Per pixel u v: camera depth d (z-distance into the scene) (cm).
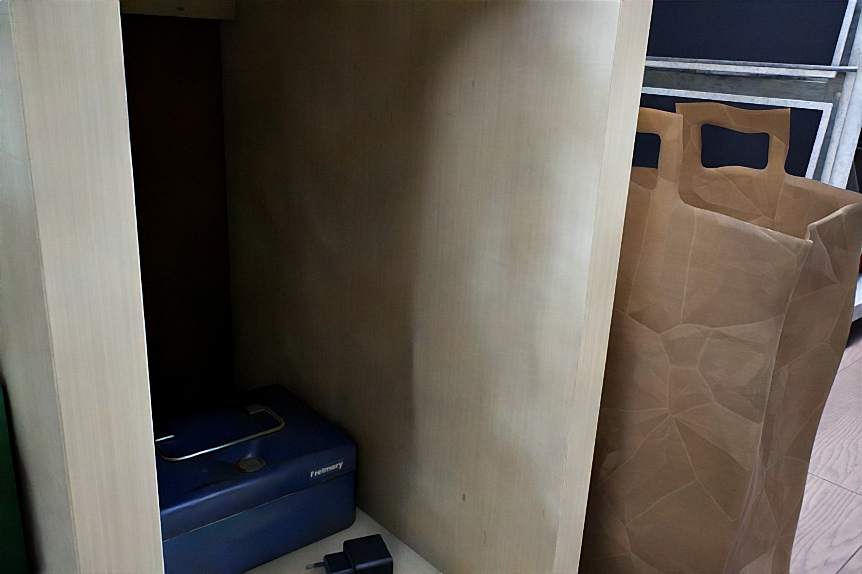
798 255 47.6
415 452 65.0
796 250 47.6
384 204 62.1
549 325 50.9
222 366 88.4
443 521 63.8
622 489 59.7
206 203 81.5
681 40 111.7
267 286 79.6
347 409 72.1
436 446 62.7
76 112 24.8
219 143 80.7
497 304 54.3
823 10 97.3
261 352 83.4
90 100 24.9
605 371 58.8
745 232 49.3
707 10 108.7
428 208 58.0
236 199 81.3
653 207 53.3
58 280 25.8
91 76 24.8
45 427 29.0
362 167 63.4
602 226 47.3
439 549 64.9
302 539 66.7
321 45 64.7
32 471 32.4
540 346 51.9
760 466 61.1
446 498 62.9
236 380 89.5
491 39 50.2
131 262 27.4
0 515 34.1
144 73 73.4
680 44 111.8
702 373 52.7
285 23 68.2
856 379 118.4
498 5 49.2
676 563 58.0
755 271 49.5
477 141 52.9
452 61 53.3
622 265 55.7
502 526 58.2
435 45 54.3
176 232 80.1
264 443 67.2
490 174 52.5
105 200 26.1
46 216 25.0
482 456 58.5
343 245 67.6
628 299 55.7
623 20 43.2
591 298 48.7
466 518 61.4
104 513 29.3
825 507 83.9
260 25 71.4
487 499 59.0
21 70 23.4
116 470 29.2
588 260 47.5
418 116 57.0
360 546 63.9
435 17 53.8
